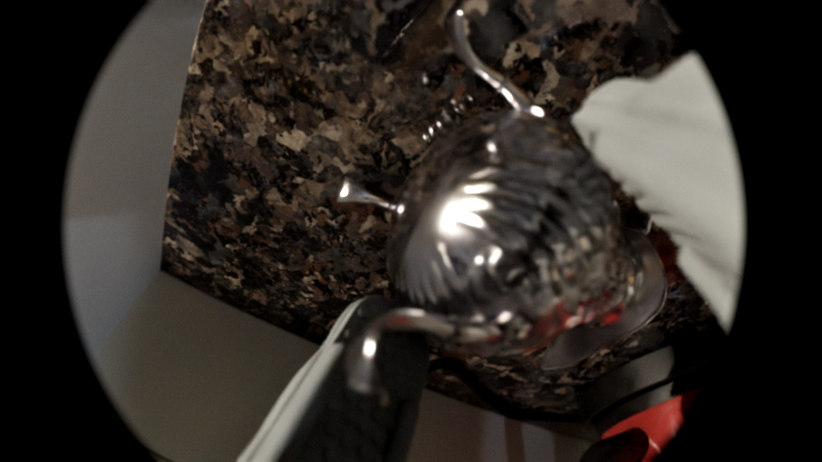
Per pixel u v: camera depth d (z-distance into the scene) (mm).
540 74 88
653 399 169
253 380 176
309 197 130
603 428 203
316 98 101
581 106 93
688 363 156
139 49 293
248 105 105
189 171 127
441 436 225
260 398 172
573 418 258
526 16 79
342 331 72
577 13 76
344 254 150
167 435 131
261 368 183
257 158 120
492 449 242
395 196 124
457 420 242
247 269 168
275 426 51
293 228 143
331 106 103
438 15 82
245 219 143
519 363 203
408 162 113
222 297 192
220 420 152
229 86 101
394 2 81
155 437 126
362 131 107
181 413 142
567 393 230
